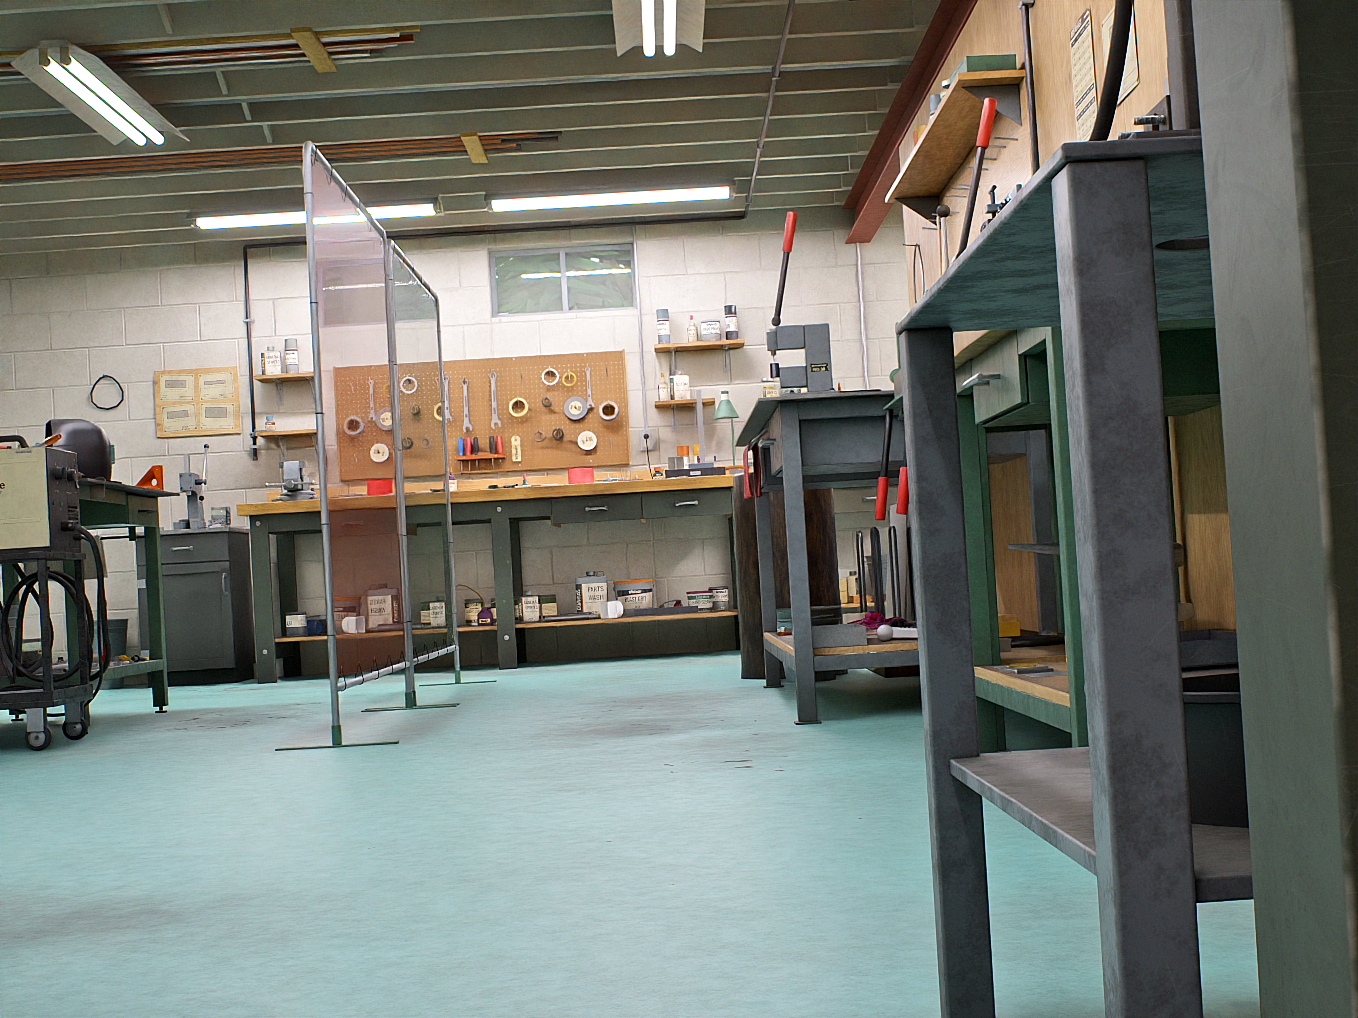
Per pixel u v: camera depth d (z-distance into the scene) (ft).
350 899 8.477
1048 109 16.084
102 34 20.819
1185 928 2.628
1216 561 11.953
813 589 23.513
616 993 6.241
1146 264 2.659
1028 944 6.623
